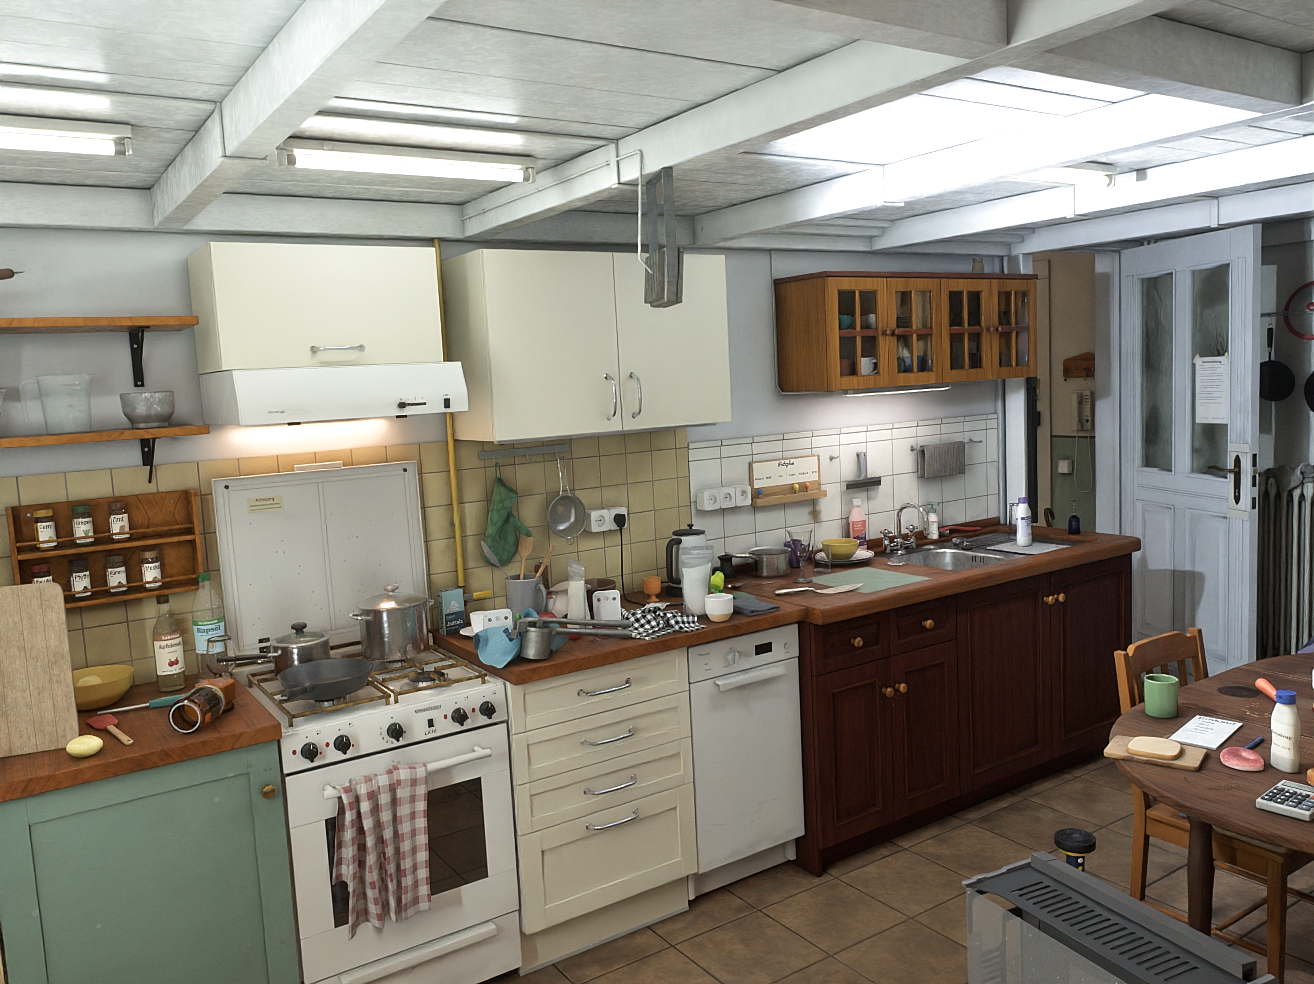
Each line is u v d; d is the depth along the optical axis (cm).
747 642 327.2
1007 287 430.8
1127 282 517.1
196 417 289.2
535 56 178.2
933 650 366.3
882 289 391.1
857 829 350.9
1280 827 202.4
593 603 320.3
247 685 295.2
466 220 319.1
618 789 298.0
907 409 445.3
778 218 331.0
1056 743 409.7
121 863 232.0
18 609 228.8
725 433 391.9
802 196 320.7
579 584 311.5
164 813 236.3
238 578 294.7
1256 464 445.4
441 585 331.8
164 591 279.3
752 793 333.0
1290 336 481.7
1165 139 226.5
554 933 302.2
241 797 245.4
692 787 318.6
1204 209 392.6
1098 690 423.4
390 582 319.4
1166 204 402.3
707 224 362.2
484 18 159.4
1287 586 482.6
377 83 190.4
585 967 299.5
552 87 198.5
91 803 227.2
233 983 247.1
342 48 138.5
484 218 308.3
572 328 316.7
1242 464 449.2
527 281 307.4
